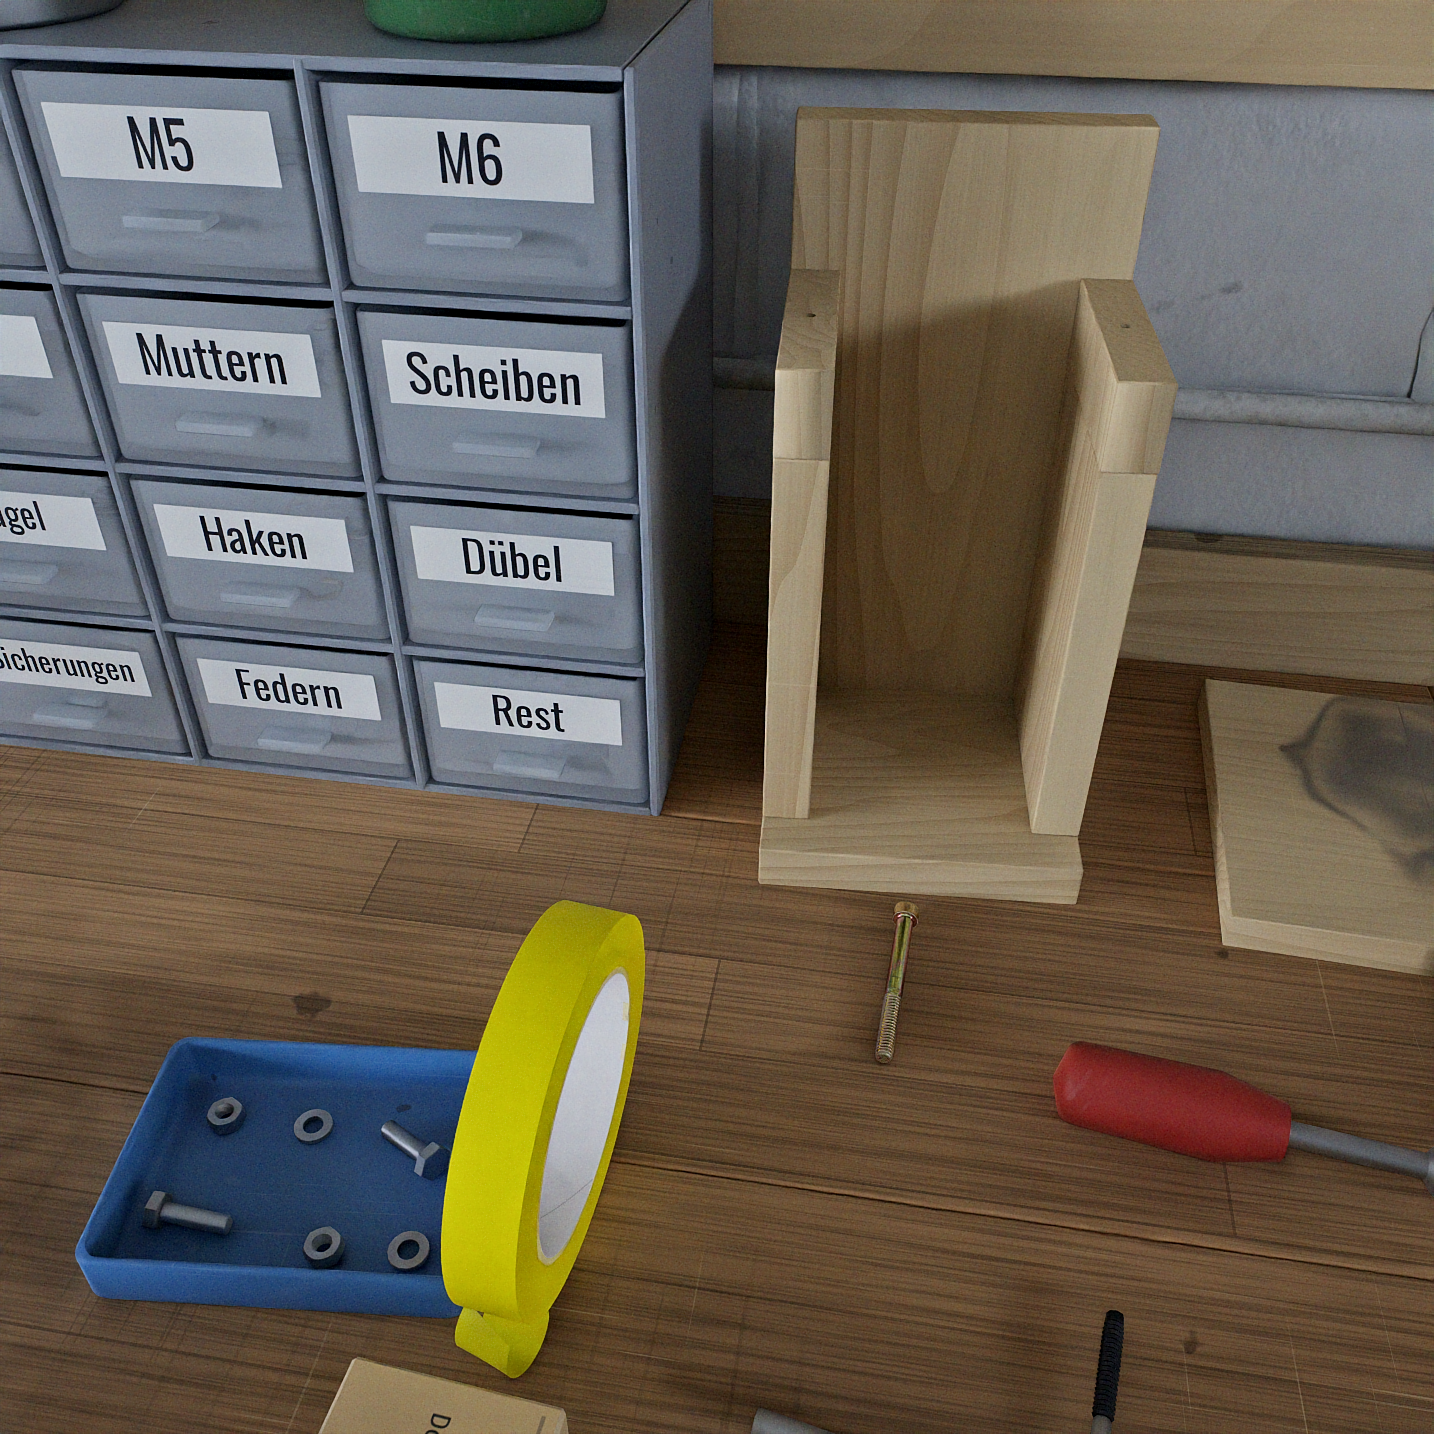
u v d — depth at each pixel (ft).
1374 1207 1.345
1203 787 1.856
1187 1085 1.361
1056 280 1.569
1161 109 1.727
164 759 1.896
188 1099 1.435
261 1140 1.396
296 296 1.443
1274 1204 1.348
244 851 1.756
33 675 1.843
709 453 1.918
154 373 1.530
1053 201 1.516
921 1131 1.416
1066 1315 1.256
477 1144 1.051
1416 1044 1.506
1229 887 1.633
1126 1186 1.364
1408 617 1.976
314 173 1.358
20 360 1.549
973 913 1.667
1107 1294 1.273
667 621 1.713
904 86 1.758
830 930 1.644
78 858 1.746
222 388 1.527
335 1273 1.220
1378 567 1.940
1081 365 1.528
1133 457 1.376
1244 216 1.788
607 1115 1.339
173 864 1.737
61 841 1.771
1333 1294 1.272
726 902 1.682
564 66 1.260
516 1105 1.052
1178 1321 1.252
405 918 1.661
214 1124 1.390
